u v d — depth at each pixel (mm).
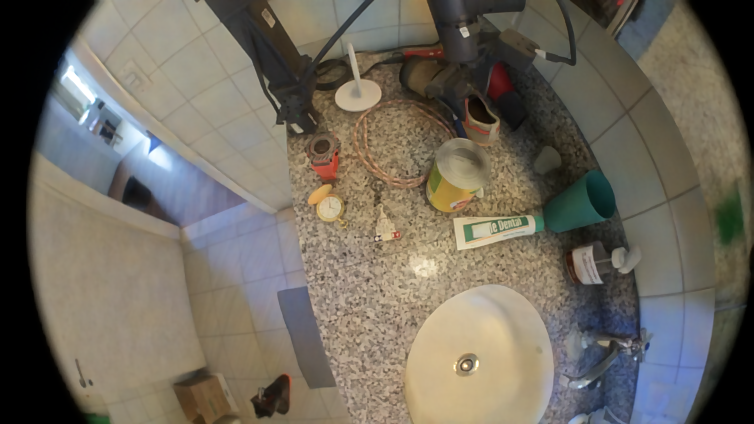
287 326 1080
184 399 662
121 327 433
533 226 326
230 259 1185
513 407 369
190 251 1192
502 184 381
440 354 453
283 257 1195
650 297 190
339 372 297
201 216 1261
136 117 299
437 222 362
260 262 1185
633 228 234
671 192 142
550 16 238
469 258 346
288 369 1018
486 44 200
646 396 123
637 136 186
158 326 717
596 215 234
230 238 1222
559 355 297
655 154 160
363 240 354
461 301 477
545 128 383
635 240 231
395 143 402
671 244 149
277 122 360
